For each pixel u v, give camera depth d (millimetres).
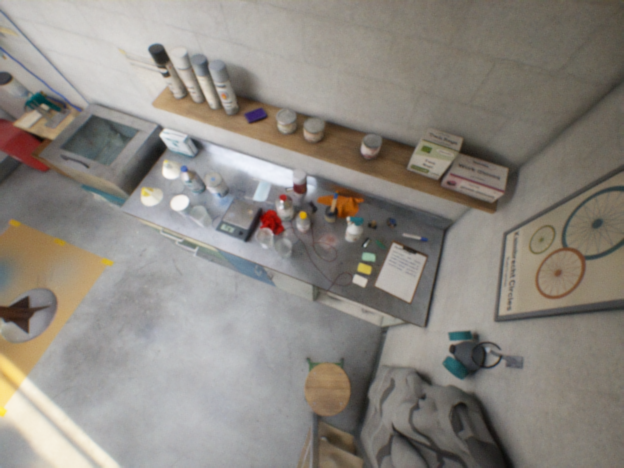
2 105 2412
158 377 1988
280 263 1413
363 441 1638
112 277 2288
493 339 785
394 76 850
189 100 1165
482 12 635
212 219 1515
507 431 621
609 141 628
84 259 2350
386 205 1497
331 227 1499
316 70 934
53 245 2401
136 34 1091
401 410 915
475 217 1200
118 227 2476
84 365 2017
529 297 690
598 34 596
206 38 984
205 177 1472
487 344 803
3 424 1866
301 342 2090
